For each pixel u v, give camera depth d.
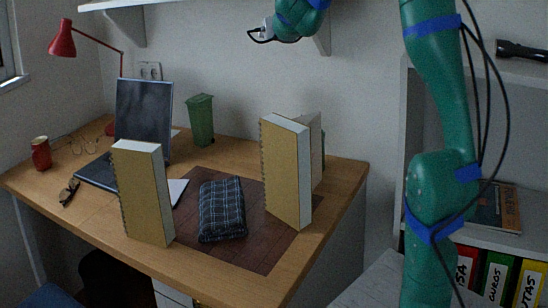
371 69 1.262
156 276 0.985
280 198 1.097
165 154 1.445
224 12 1.485
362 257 1.459
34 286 1.717
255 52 1.468
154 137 1.470
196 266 0.981
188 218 1.159
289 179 1.046
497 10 0.997
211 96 1.528
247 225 1.110
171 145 1.600
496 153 1.098
